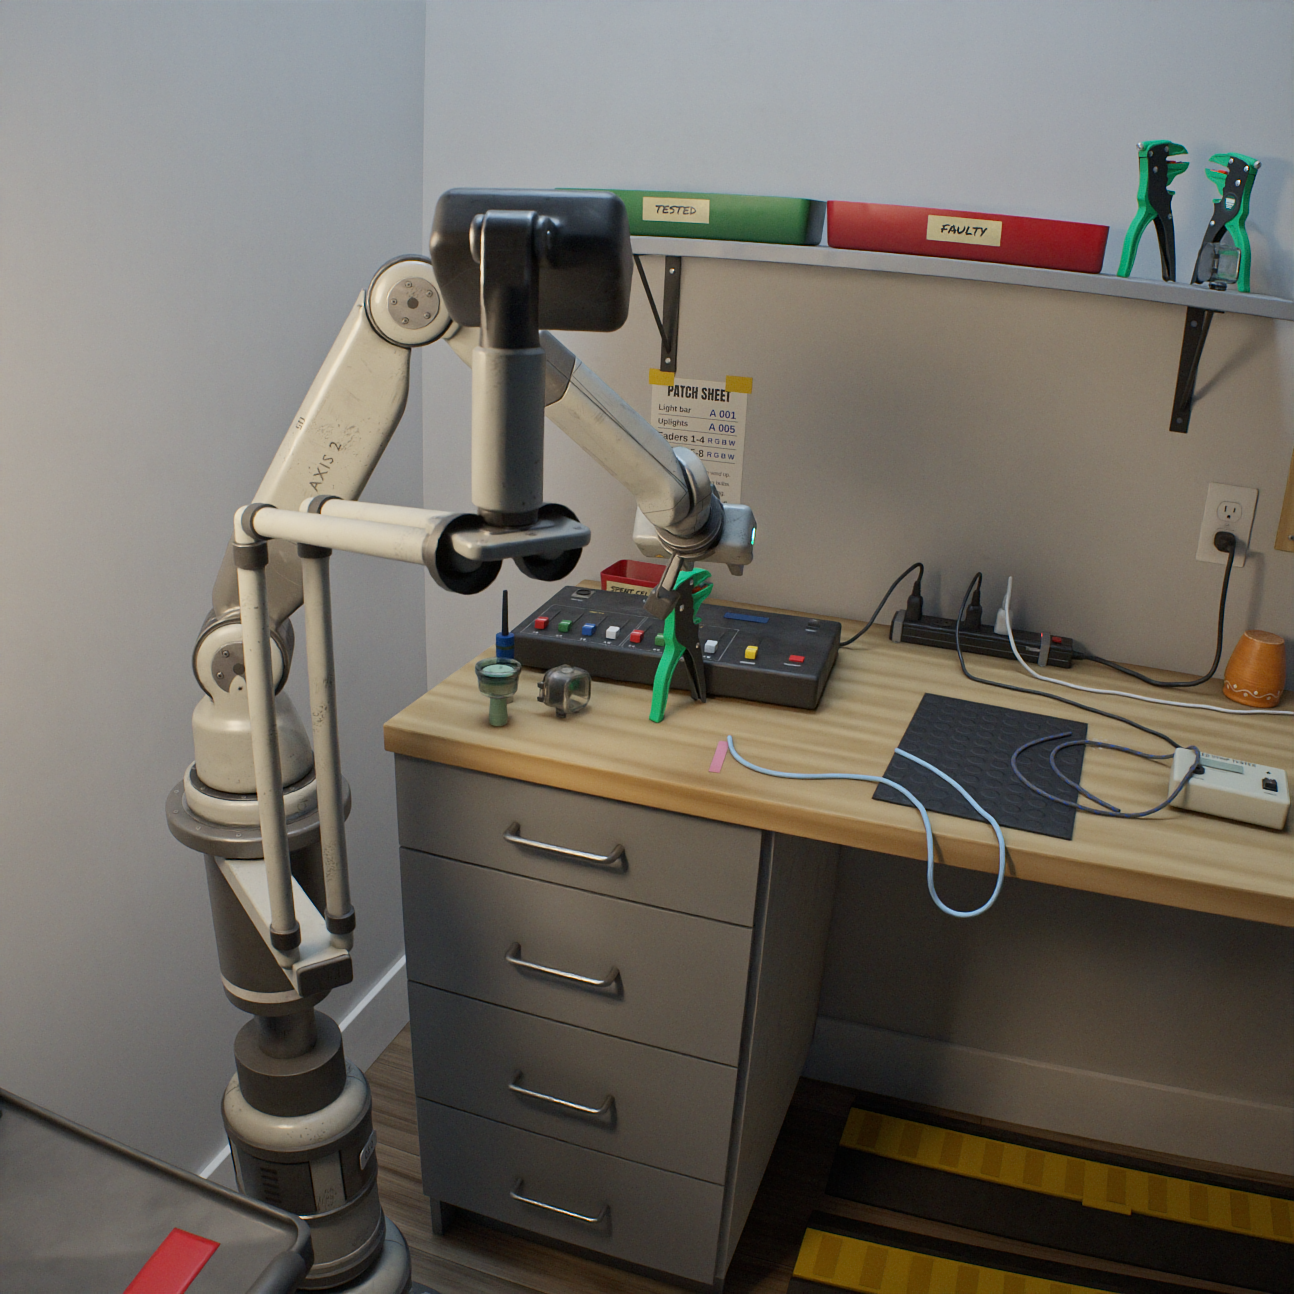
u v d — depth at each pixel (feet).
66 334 3.775
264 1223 2.491
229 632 3.113
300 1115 3.701
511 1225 5.607
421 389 6.196
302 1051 3.721
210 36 4.100
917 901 6.268
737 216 4.765
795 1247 5.633
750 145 5.218
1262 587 5.119
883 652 5.377
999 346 5.169
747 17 5.010
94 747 4.272
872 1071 6.691
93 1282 2.278
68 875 4.221
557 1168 5.044
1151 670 5.326
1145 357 4.965
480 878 4.602
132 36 3.728
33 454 3.741
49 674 3.989
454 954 4.790
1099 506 5.260
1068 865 3.703
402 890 4.764
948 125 4.902
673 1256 5.011
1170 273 4.533
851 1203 5.921
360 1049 6.613
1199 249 4.289
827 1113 6.576
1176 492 5.117
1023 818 3.912
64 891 4.209
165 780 4.712
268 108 4.530
